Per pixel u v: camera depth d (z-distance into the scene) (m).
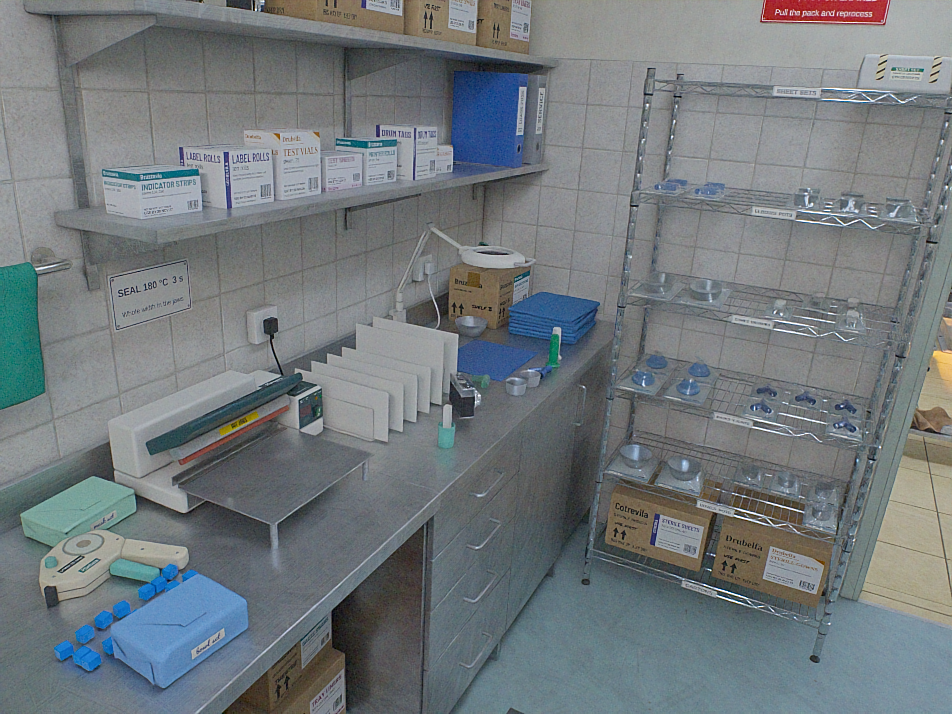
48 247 1.335
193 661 1.059
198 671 1.061
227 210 1.421
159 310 1.589
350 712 1.956
